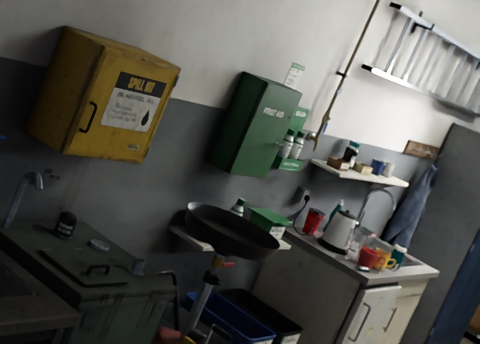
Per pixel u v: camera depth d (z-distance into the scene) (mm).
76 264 2803
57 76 2836
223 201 4171
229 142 3816
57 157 3103
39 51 2820
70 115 2777
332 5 4204
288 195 4695
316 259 4585
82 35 2793
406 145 5734
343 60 4537
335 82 4571
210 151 3872
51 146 2812
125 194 3521
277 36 3929
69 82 2799
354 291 4434
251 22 3717
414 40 5142
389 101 5233
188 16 3358
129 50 2916
